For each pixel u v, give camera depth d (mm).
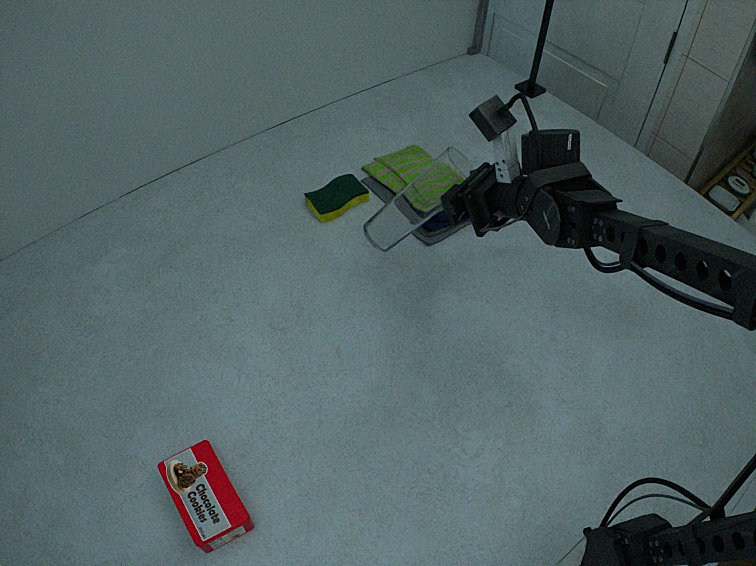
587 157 1211
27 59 768
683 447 777
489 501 729
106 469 729
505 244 1028
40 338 859
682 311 944
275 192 1094
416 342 887
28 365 825
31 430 755
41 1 722
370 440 781
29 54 765
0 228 923
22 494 691
